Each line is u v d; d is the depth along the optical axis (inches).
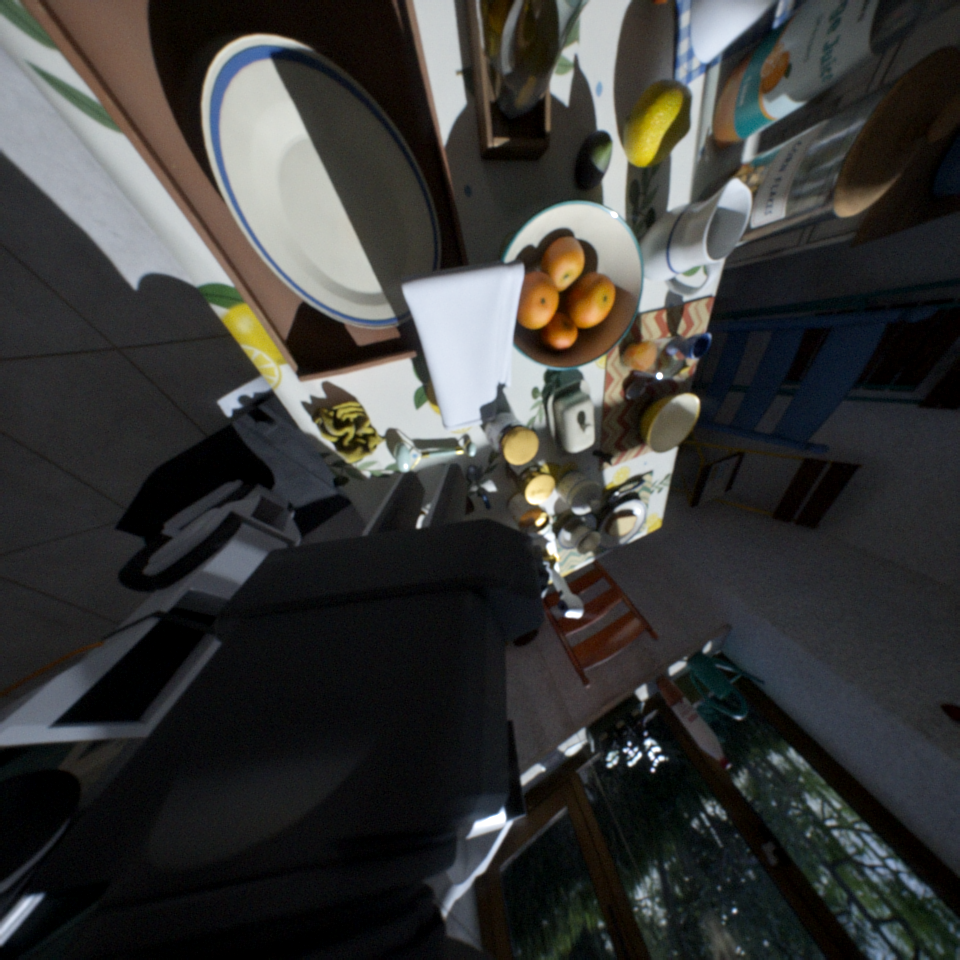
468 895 40.28
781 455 54.98
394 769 2.10
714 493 64.90
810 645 44.25
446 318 11.21
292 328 13.27
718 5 13.76
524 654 56.79
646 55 14.39
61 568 39.23
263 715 2.55
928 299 41.48
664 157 15.12
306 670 2.75
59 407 32.58
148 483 32.73
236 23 9.93
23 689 44.55
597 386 22.37
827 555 55.40
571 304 16.34
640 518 33.37
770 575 53.56
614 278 16.97
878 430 48.60
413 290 9.95
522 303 14.79
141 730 15.90
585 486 23.24
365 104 10.66
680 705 49.96
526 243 14.12
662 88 13.52
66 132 26.35
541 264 15.46
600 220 14.32
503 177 14.03
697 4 14.15
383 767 2.11
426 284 9.97
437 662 2.54
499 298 11.19
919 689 39.76
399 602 3.08
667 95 13.52
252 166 10.44
